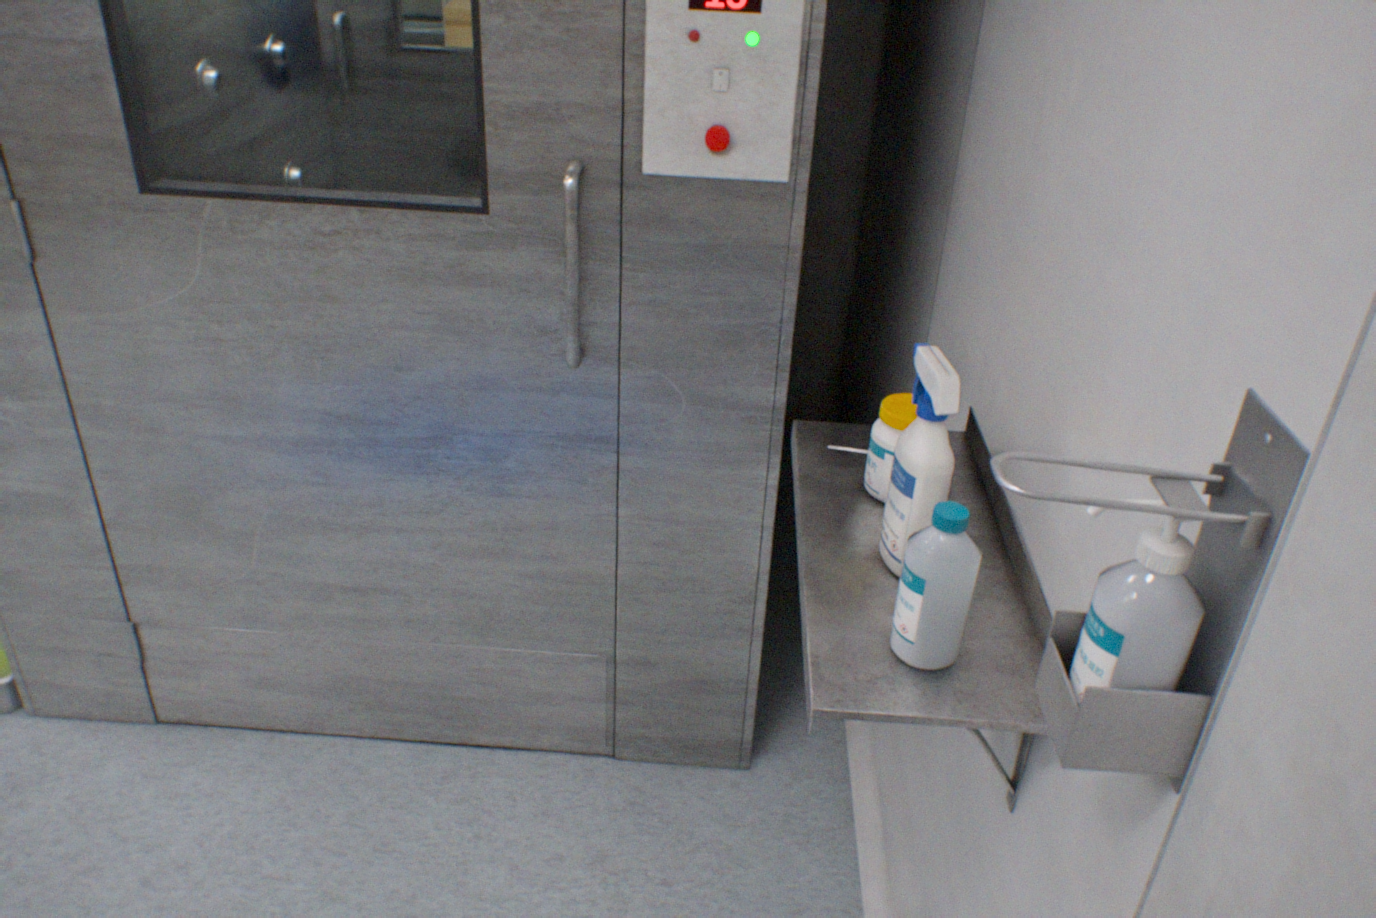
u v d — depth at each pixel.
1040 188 1.255
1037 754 1.125
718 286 1.662
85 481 1.916
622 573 1.946
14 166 1.638
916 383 1.173
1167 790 0.810
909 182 2.207
